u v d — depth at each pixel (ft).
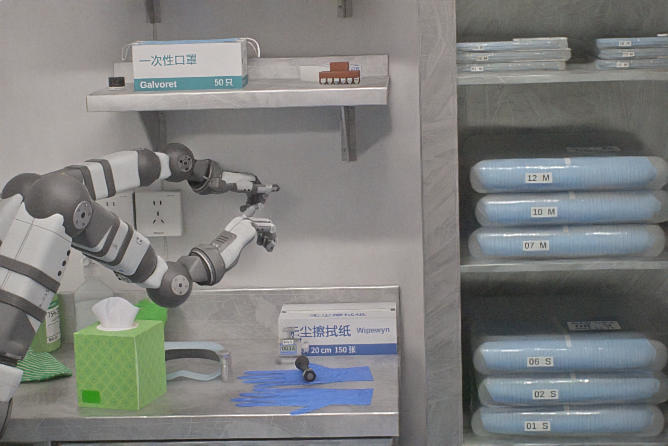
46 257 6.528
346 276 9.530
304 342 8.979
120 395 8.117
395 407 8.018
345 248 9.499
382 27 9.246
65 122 9.452
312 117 9.365
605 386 8.079
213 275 7.517
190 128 9.417
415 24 9.232
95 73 9.388
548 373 8.192
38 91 9.426
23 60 9.397
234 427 7.991
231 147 9.424
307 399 8.198
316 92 8.481
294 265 9.535
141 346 8.111
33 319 6.565
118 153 8.527
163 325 9.113
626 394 8.070
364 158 9.393
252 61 9.276
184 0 9.280
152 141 9.136
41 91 9.425
